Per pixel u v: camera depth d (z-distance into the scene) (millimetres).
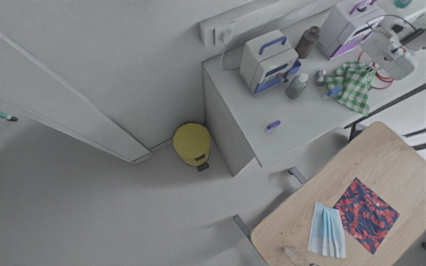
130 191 1645
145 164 1714
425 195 847
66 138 1772
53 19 526
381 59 798
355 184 855
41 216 1579
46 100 697
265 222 806
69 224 1564
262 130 877
